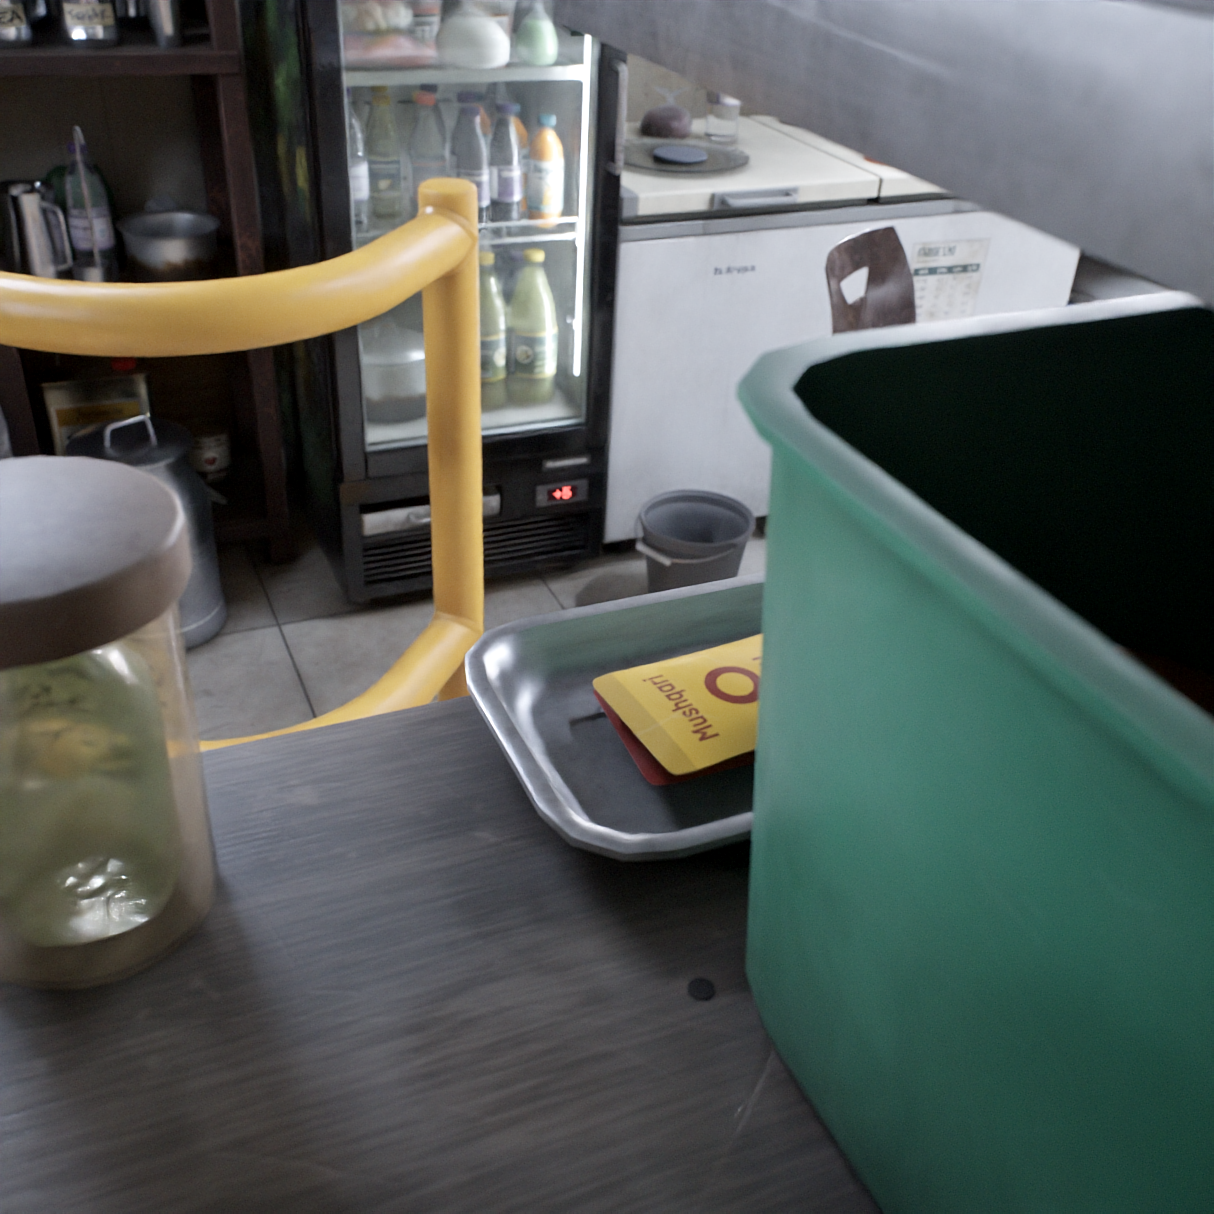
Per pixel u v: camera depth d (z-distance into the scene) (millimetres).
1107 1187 164
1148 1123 154
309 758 332
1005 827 167
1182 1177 151
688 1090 253
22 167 2743
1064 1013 164
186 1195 230
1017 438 242
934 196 2883
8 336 1462
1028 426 242
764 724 231
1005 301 3104
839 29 199
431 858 303
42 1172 233
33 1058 253
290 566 2993
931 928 190
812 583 200
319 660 2681
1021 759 161
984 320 232
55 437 2738
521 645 357
